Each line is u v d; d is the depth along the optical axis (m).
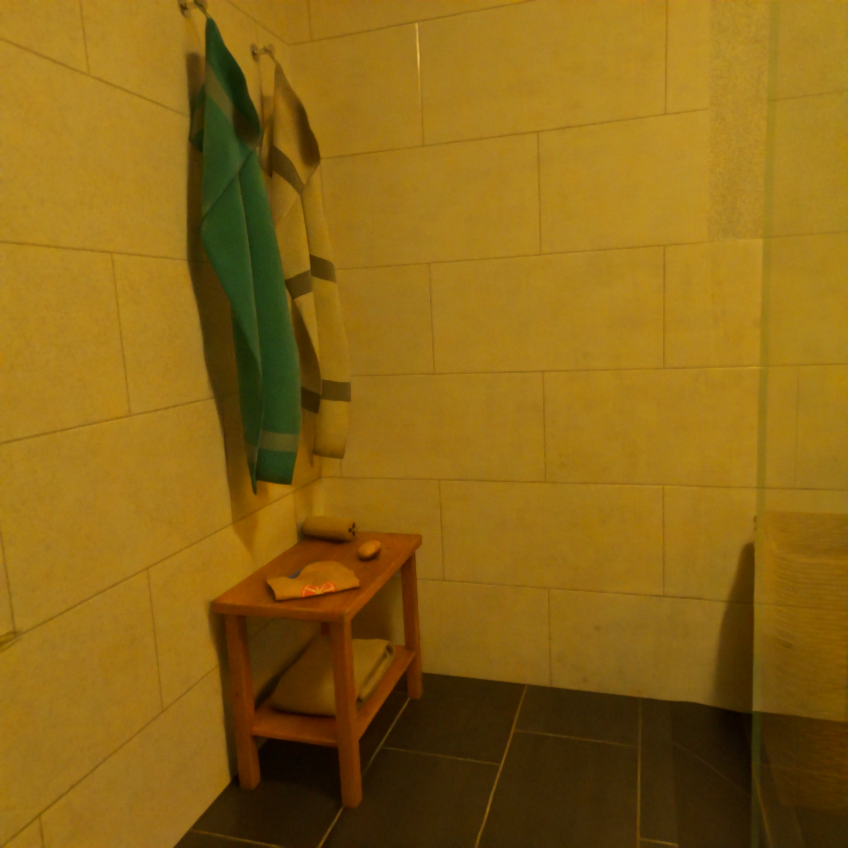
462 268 1.876
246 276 1.480
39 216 1.137
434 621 2.067
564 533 1.909
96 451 1.250
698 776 1.585
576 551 1.907
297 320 1.797
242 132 1.492
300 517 1.978
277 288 1.538
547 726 1.804
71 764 1.201
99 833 1.263
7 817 1.084
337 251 1.974
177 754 1.467
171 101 1.450
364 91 1.879
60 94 1.179
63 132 1.184
